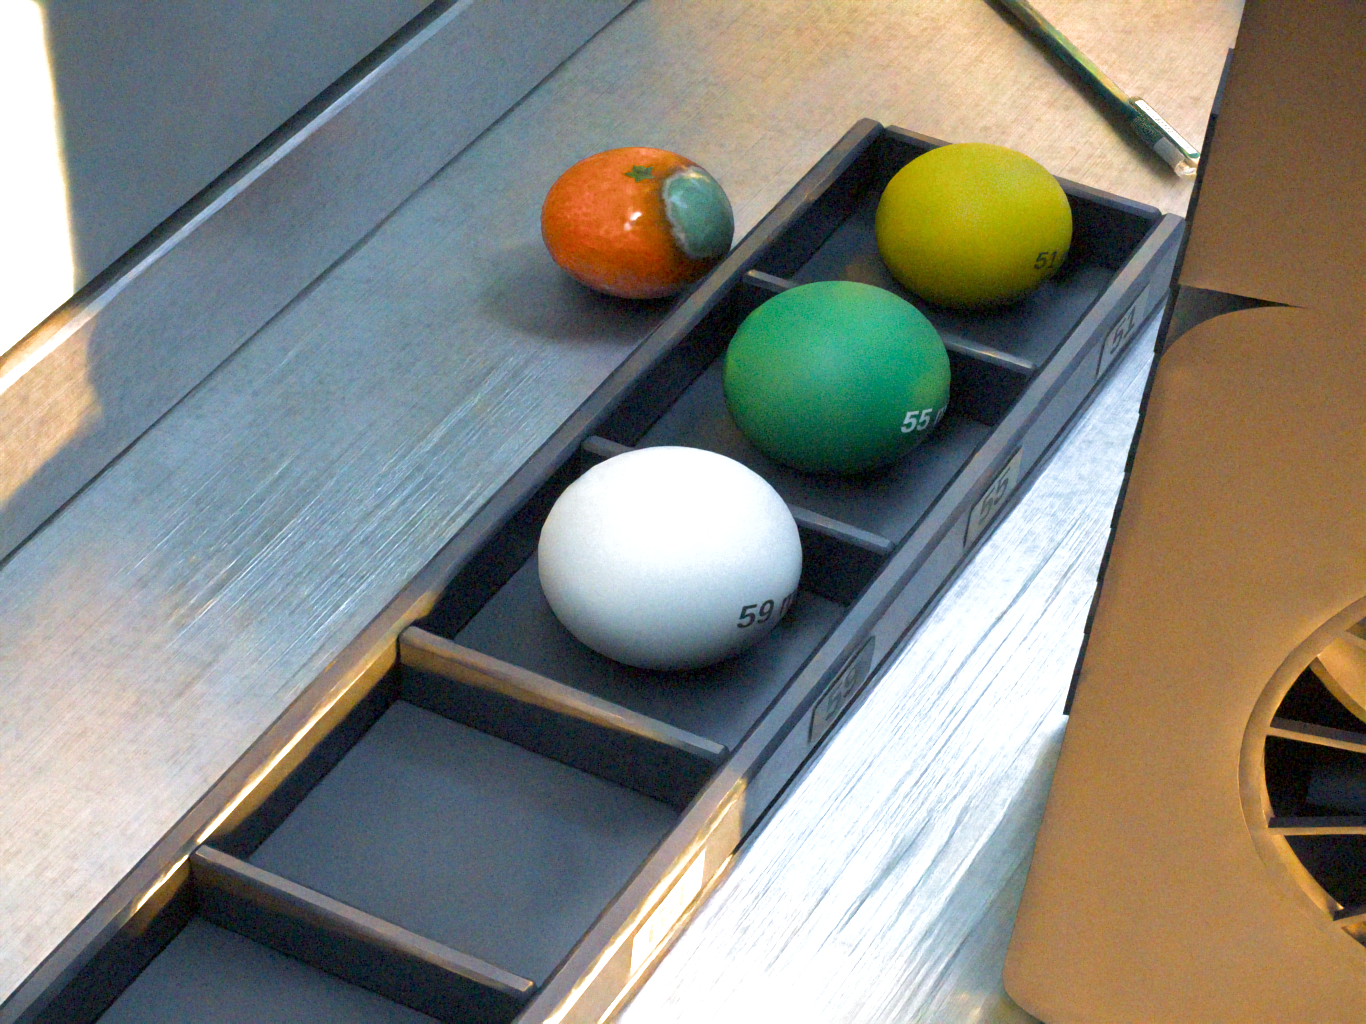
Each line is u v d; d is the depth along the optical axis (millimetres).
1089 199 810
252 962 637
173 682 707
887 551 704
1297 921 588
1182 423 492
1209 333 475
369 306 813
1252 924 593
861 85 899
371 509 754
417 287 820
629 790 678
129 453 766
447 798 674
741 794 648
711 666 707
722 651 683
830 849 677
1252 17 426
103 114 692
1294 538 506
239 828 646
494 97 868
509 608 719
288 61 759
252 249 778
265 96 756
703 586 668
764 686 703
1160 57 917
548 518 691
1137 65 913
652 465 680
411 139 832
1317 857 675
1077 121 890
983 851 678
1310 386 478
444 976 611
